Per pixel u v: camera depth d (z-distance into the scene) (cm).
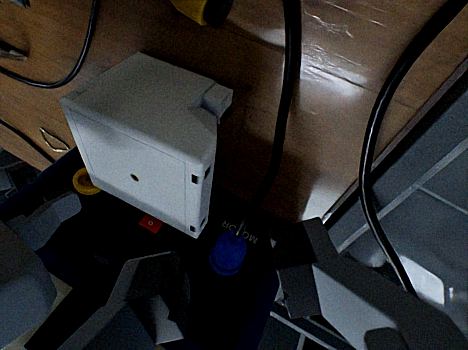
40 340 23.4
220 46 24.1
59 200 19.6
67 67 35.7
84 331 6.2
